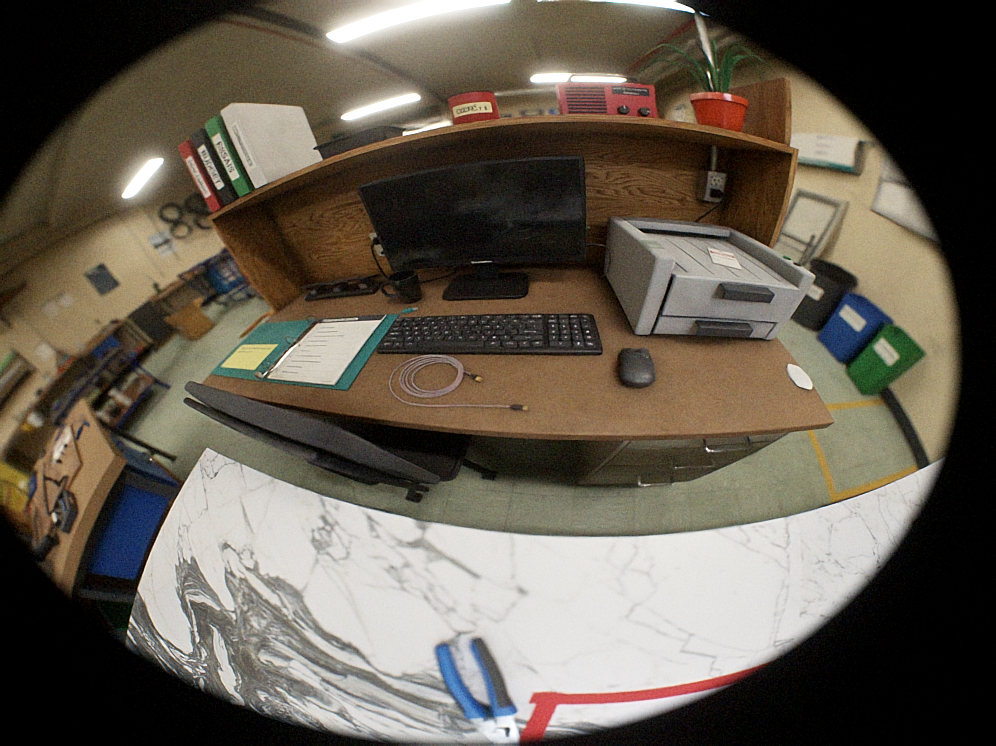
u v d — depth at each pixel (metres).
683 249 0.435
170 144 1.486
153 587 0.123
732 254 0.396
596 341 0.480
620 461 0.521
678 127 0.239
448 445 0.665
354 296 0.855
